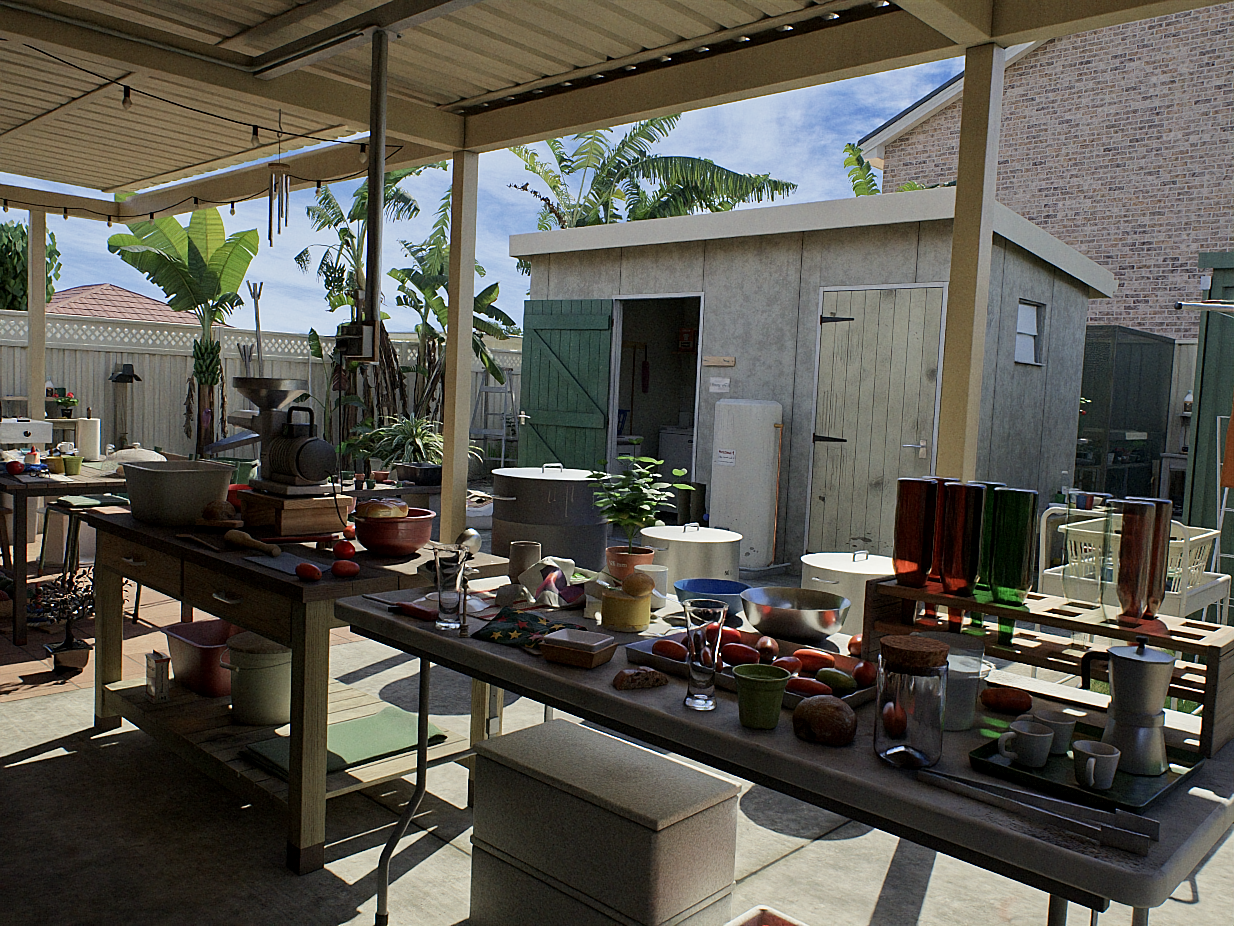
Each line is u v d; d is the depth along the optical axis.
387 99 4.392
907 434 6.623
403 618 2.204
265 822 2.861
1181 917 2.566
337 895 2.478
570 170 14.157
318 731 2.563
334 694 3.505
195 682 3.426
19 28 3.355
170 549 3.021
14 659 4.303
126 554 3.306
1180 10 2.697
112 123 5.586
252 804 2.752
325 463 3.307
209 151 6.129
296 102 4.088
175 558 3.038
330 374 11.877
